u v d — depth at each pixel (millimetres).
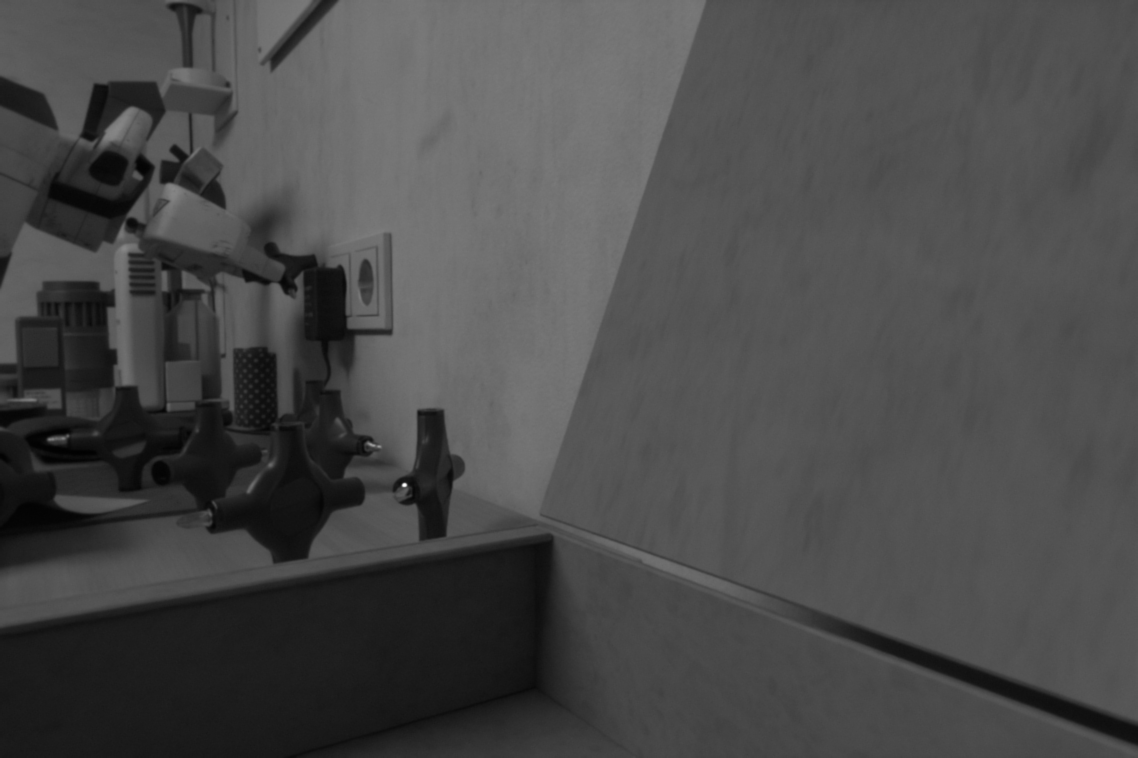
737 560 220
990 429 178
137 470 561
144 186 744
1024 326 180
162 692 231
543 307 484
